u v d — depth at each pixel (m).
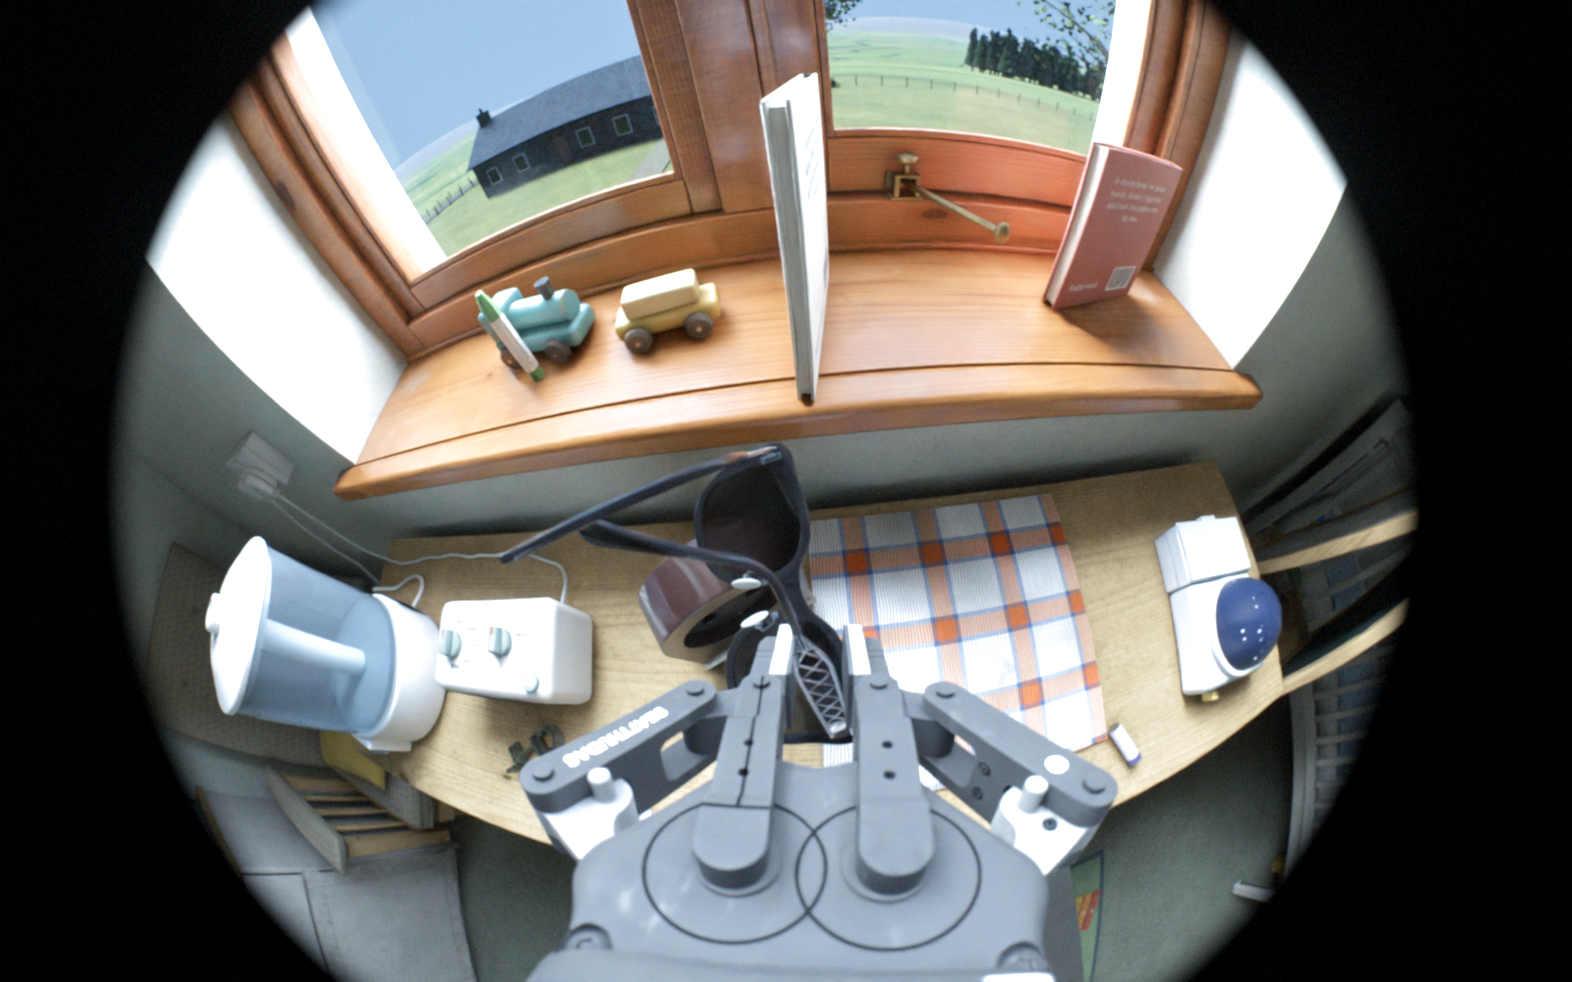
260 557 0.152
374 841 0.370
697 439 0.258
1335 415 0.222
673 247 0.328
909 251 0.323
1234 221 0.147
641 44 0.172
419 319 0.344
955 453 0.349
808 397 0.246
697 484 0.383
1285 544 0.332
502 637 0.264
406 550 0.432
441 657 0.266
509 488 0.376
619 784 0.071
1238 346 0.195
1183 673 0.218
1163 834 0.470
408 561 0.422
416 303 0.337
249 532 0.555
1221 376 0.207
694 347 0.286
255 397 0.184
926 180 0.280
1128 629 0.265
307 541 0.571
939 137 0.242
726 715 0.096
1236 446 0.337
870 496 0.420
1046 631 0.284
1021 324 0.259
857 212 0.300
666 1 0.141
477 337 0.371
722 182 0.274
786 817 0.057
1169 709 0.213
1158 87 0.121
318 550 0.629
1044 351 0.242
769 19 0.161
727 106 0.215
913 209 0.293
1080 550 0.315
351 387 0.302
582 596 0.368
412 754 0.285
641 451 0.267
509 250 0.314
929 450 0.343
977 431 0.318
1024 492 0.356
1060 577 0.304
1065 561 0.310
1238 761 0.465
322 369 0.257
